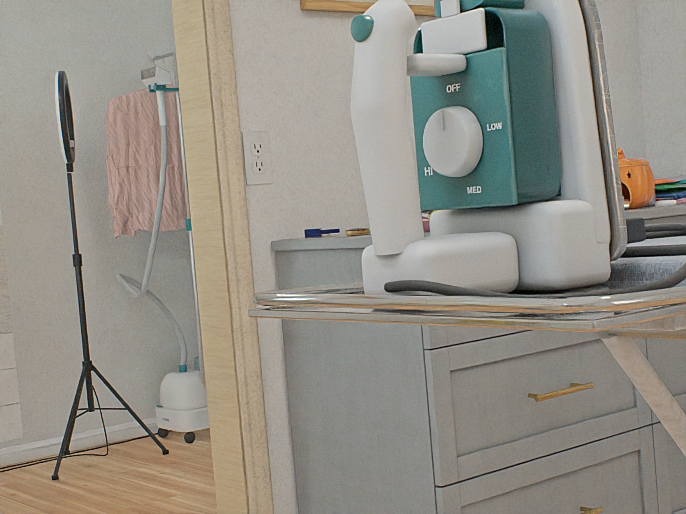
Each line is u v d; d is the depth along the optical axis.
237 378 2.432
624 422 2.479
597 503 2.431
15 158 4.661
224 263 2.421
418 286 0.613
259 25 2.486
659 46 3.247
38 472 4.426
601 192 0.683
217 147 2.409
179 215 4.879
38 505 3.897
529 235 0.672
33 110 4.712
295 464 2.504
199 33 2.413
